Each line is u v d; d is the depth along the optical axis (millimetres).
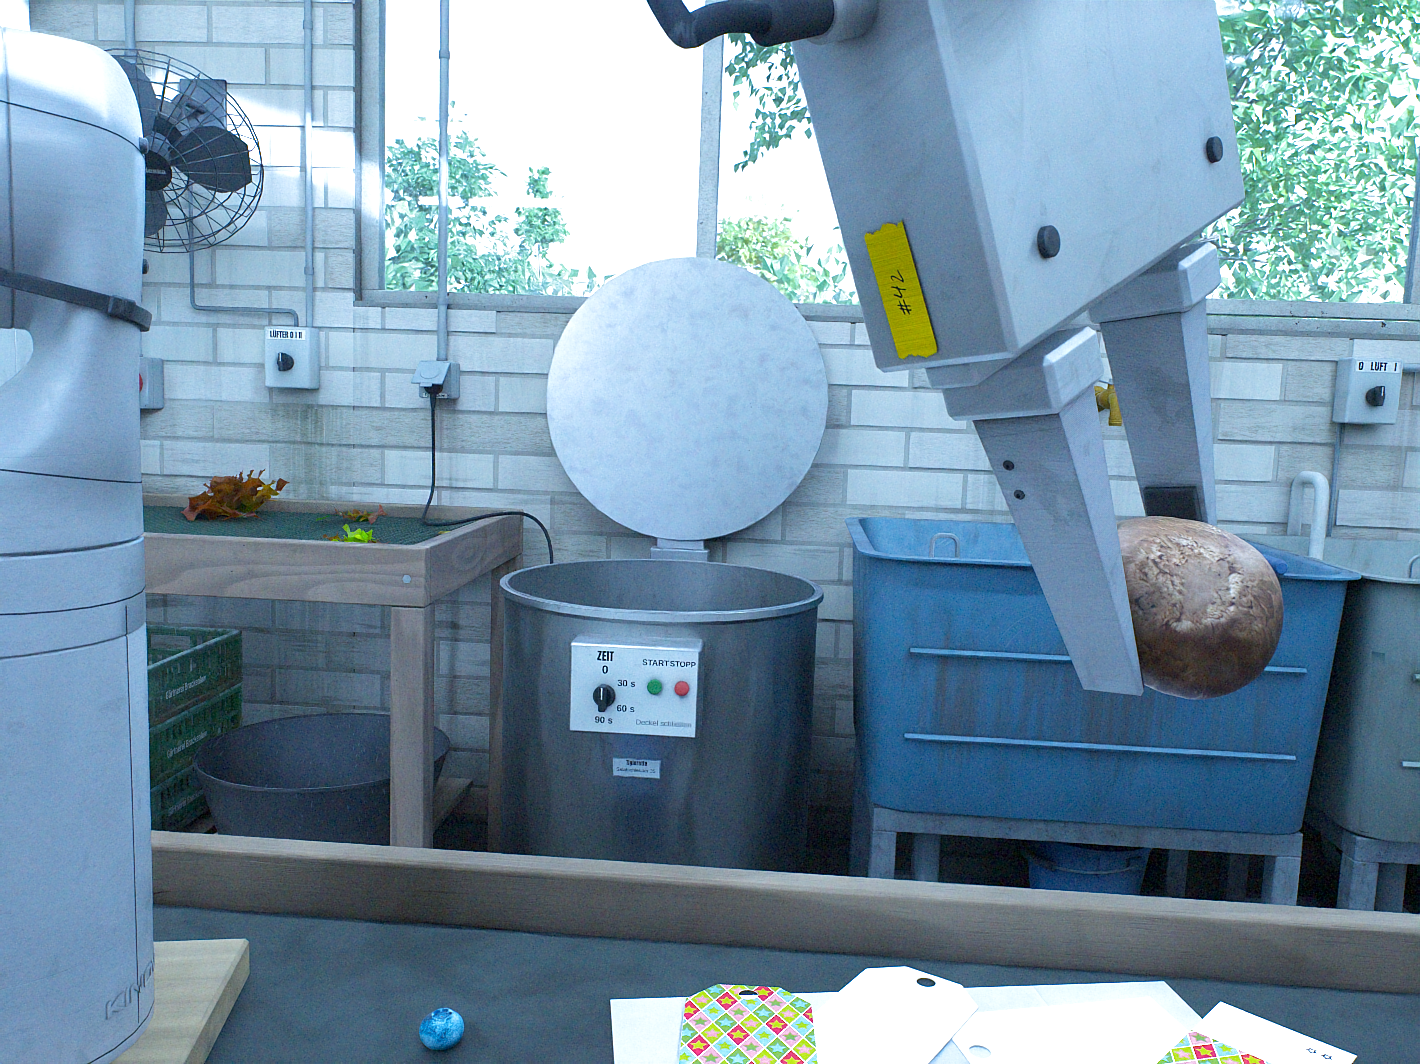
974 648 1727
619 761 1740
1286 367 2245
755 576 2201
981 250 199
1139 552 265
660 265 2263
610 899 502
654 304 2264
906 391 2306
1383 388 2146
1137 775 1741
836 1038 422
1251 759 1718
